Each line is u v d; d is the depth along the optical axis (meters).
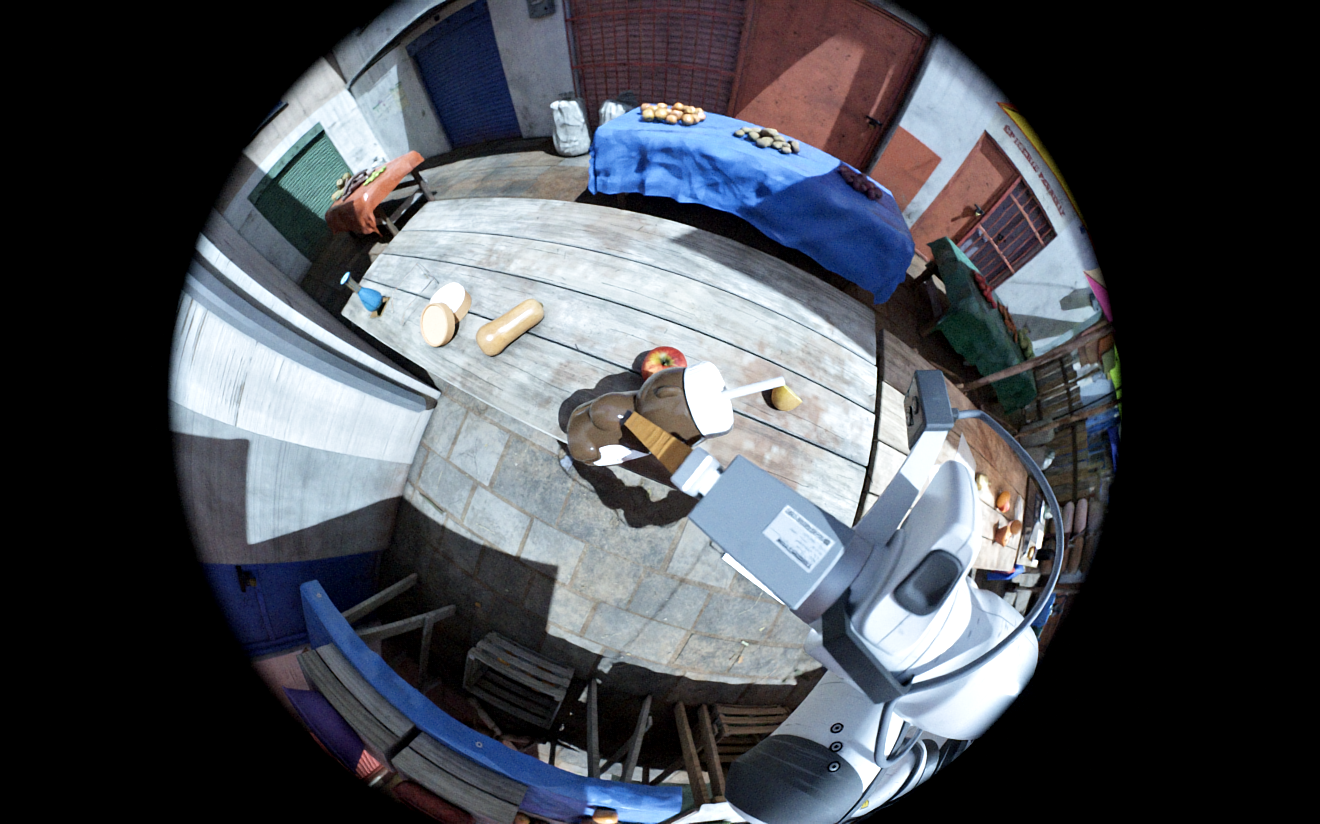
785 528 0.105
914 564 0.053
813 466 0.392
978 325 0.828
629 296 0.473
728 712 0.706
